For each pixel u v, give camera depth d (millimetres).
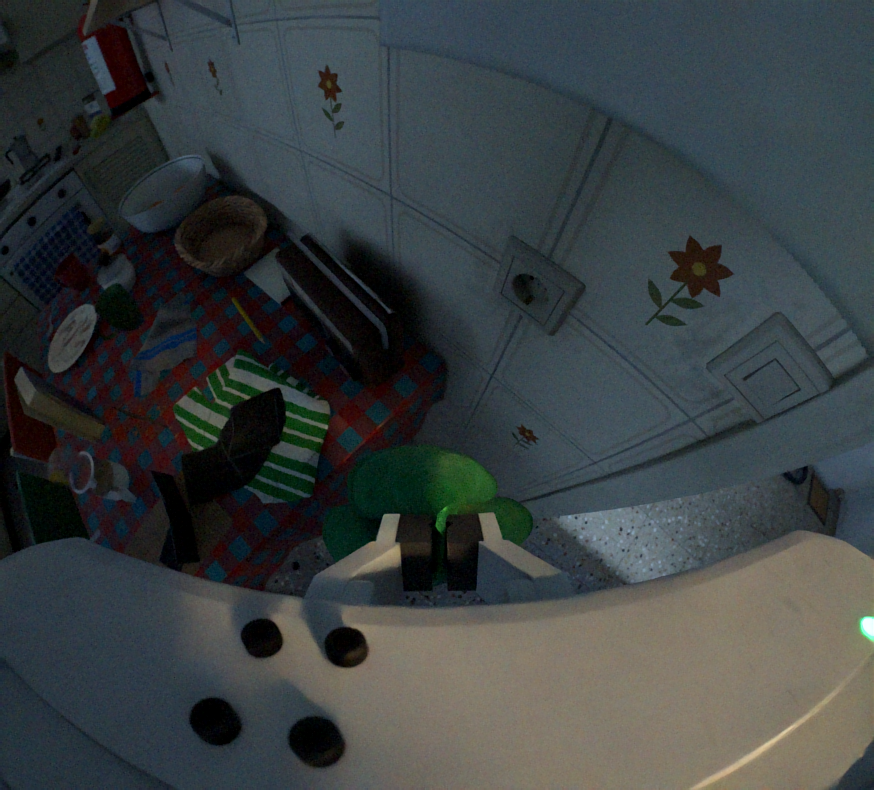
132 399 468
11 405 369
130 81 448
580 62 64
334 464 468
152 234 639
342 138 317
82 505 376
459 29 74
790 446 177
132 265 549
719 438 242
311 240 460
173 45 332
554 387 399
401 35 85
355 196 392
